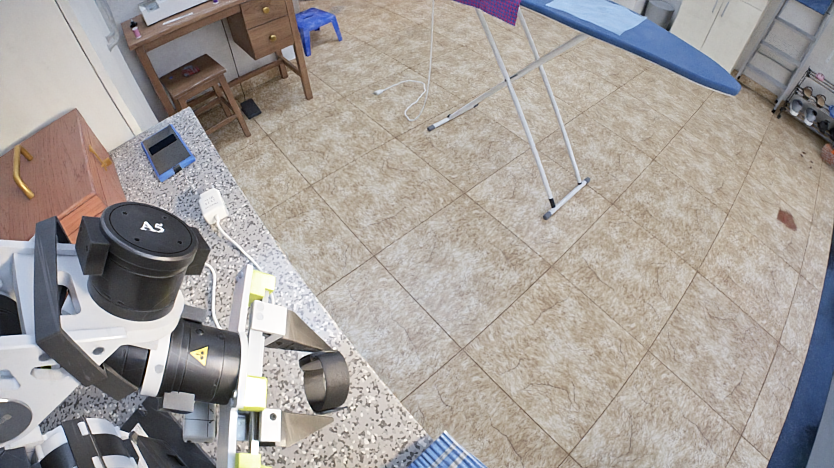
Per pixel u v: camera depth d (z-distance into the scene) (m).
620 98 2.328
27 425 0.119
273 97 2.233
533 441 1.130
